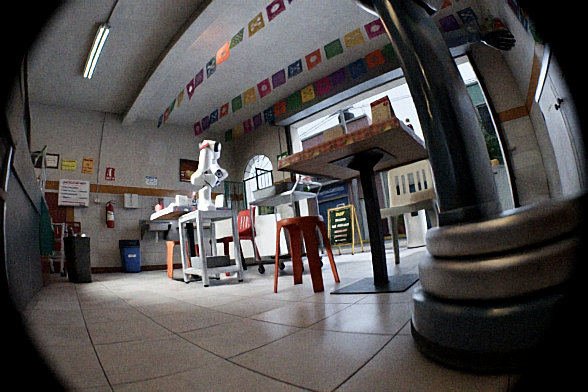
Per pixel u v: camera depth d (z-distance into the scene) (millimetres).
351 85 4046
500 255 344
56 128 3351
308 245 1561
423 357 449
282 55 3731
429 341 428
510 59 2237
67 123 3538
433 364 403
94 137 3972
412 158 1601
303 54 3753
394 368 439
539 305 242
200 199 2461
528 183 2421
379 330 695
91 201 3782
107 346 595
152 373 473
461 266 400
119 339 681
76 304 1108
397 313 818
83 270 2149
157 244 4618
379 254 1391
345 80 4124
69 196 3454
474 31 958
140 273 3717
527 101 2228
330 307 1084
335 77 3929
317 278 1501
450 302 421
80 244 2179
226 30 3007
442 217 572
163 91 4104
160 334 795
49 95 2997
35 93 2743
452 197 552
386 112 1132
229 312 1163
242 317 1059
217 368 541
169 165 5146
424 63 595
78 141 3707
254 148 6016
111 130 4262
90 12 1905
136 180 4546
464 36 983
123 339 688
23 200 983
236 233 2411
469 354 320
